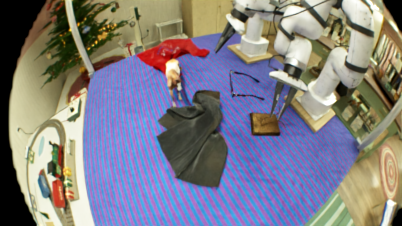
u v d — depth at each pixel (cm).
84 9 68.3
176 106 55.3
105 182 36.8
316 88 48.2
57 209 35.1
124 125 49.6
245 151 45.6
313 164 42.6
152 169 41.1
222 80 64.7
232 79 65.3
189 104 56.1
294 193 37.4
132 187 37.2
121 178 38.4
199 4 174.3
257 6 37.0
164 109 54.4
